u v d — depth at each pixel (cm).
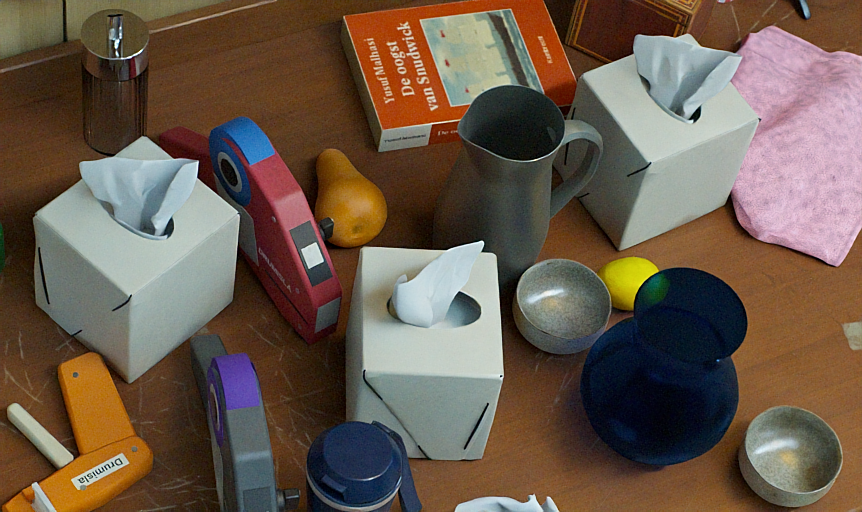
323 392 180.5
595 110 187.6
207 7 196.6
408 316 165.5
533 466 179.3
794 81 207.1
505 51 202.5
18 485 170.8
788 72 208.5
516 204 177.5
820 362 190.4
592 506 177.8
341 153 192.4
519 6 206.3
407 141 197.0
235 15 197.6
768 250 197.3
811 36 214.8
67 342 179.5
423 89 198.1
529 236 181.7
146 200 170.7
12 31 187.7
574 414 183.0
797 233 197.6
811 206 198.9
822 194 198.8
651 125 185.0
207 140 186.5
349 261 189.1
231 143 176.3
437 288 168.1
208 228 171.2
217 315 183.5
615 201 190.9
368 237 187.1
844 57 211.7
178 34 195.9
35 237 172.1
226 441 160.9
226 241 174.2
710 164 189.5
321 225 178.2
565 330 187.0
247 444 160.2
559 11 211.5
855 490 182.8
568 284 188.6
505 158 172.0
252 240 181.6
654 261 194.4
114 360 176.7
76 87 195.3
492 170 174.1
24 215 186.7
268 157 176.2
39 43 190.8
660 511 178.5
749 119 187.4
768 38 212.1
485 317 169.9
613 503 178.3
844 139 201.5
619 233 192.4
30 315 180.6
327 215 185.4
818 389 188.6
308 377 181.1
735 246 196.9
